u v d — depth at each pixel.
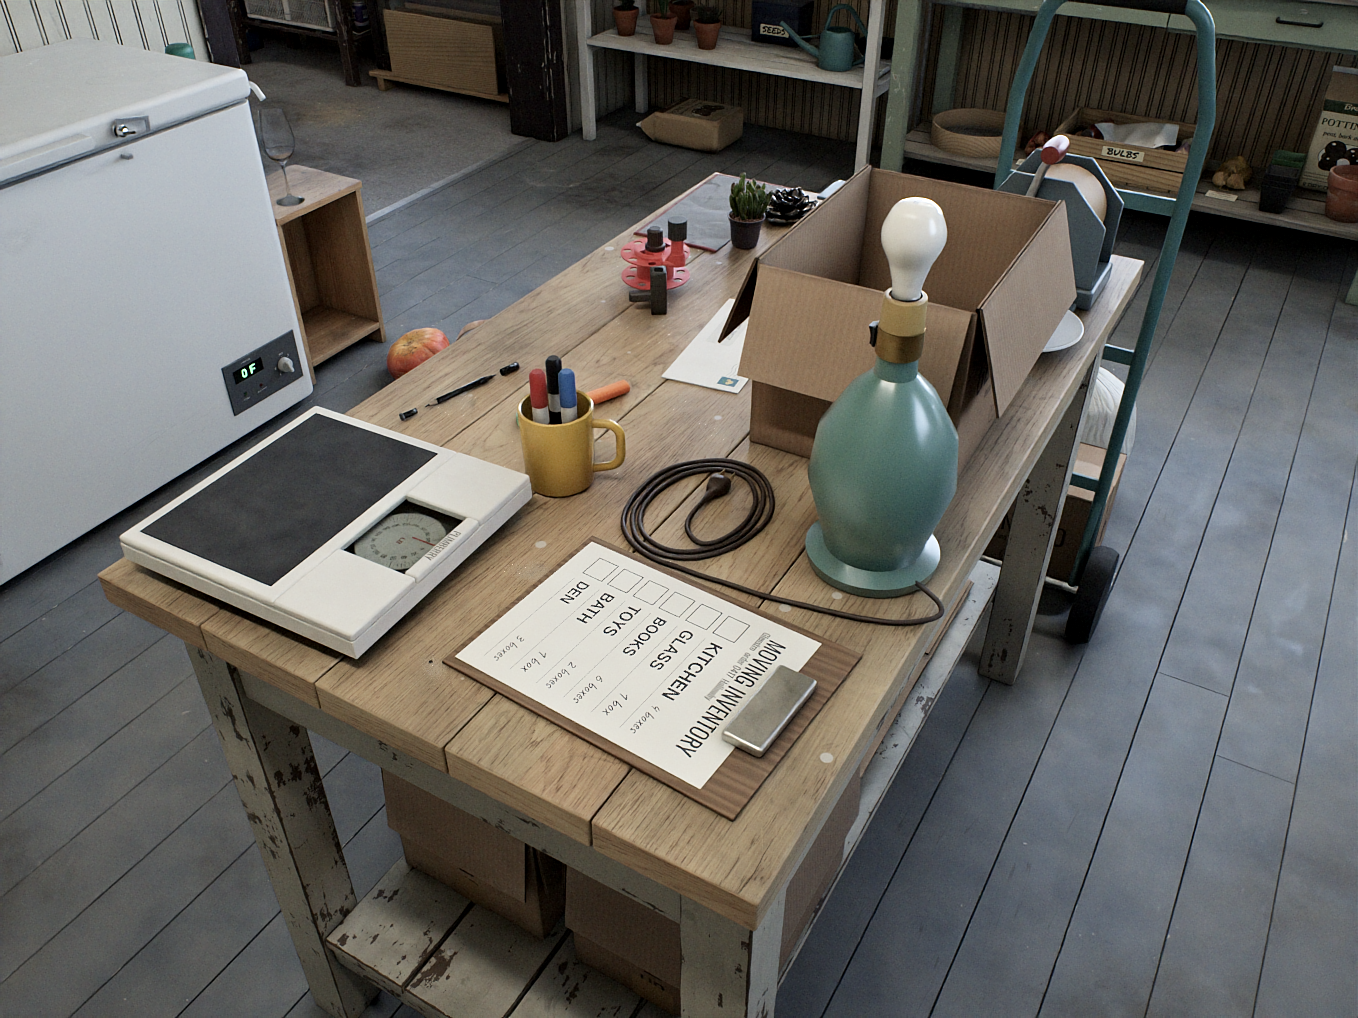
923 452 1.013
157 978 1.689
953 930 1.748
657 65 4.885
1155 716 2.101
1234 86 3.809
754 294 1.193
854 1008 1.648
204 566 1.071
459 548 1.110
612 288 1.651
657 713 0.977
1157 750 2.035
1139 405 2.977
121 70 2.475
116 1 2.855
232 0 5.355
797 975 1.689
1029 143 3.884
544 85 4.491
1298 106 3.743
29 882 1.823
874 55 3.847
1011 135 1.916
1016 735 2.065
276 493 1.163
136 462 2.553
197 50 3.094
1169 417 2.928
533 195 4.163
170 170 2.400
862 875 1.828
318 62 5.559
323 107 4.994
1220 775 1.989
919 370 1.127
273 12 5.428
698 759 0.936
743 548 1.166
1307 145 3.584
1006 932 1.745
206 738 2.066
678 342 1.520
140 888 1.813
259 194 2.621
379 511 1.140
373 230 3.911
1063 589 2.245
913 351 0.990
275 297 2.758
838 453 1.031
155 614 1.114
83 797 1.959
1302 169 3.560
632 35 4.427
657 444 1.322
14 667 2.214
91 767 2.012
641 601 1.094
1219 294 3.495
